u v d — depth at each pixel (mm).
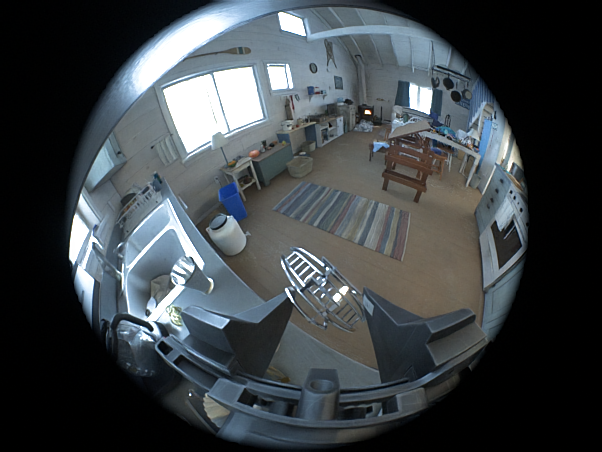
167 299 303
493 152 879
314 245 1469
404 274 1062
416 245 1220
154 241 506
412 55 1769
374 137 3594
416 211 1521
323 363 189
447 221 1297
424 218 1421
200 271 295
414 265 1088
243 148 2219
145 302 392
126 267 409
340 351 766
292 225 1703
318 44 2102
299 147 3292
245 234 1619
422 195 1694
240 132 1995
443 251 1072
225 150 1981
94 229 327
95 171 334
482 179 1388
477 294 599
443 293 805
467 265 851
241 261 1458
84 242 232
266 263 1406
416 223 1402
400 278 1049
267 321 70
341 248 1392
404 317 52
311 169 2491
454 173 1981
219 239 1299
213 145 1616
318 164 2668
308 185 2207
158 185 980
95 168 327
